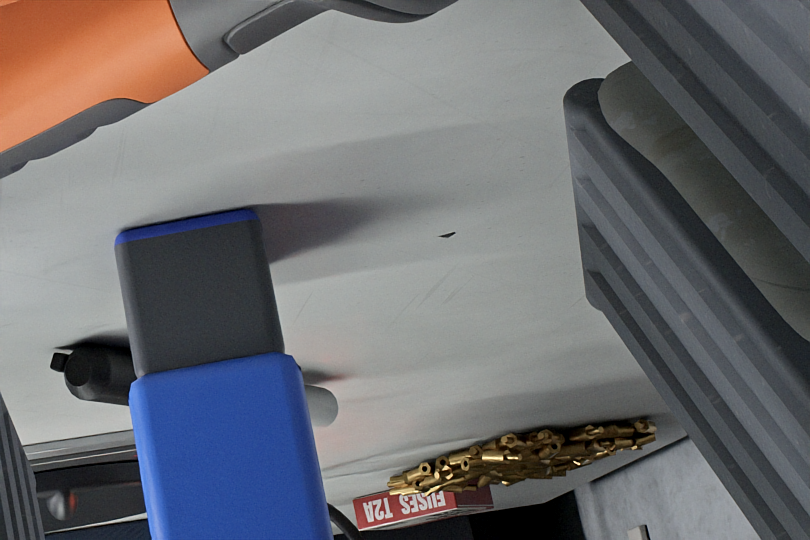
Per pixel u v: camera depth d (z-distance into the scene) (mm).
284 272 391
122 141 288
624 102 123
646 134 120
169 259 333
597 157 124
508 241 395
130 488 608
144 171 305
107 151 292
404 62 272
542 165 339
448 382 568
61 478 597
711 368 114
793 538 110
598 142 124
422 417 634
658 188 117
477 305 457
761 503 115
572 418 697
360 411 599
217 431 322
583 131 126
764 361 106
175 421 324
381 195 342
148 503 324
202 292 331
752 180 97
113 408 523
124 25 190
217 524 319
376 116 295
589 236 131
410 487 780
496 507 1019
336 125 297
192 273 332
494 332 497
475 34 264
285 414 321
